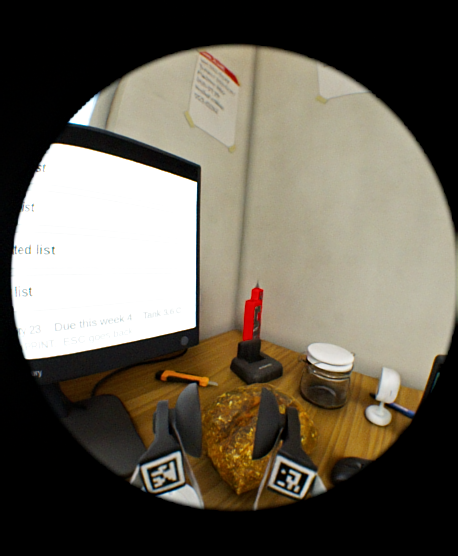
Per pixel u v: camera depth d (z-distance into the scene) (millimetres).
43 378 183
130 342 261
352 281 539
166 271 295
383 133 463
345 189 543
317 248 602
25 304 172
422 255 426
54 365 194
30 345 174
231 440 214
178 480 75
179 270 311
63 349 202
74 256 209
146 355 278
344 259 552
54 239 193
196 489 67
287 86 643
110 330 241
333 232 570
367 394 408
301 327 638
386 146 463
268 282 717
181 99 509
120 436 241
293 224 652
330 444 277
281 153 673
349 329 544
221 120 632
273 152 694
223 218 700
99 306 231
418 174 418
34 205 173
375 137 479
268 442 94
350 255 541
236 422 233
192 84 525
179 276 311
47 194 182
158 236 283
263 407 101
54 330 195
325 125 568
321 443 280
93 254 224
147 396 360
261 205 732
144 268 271
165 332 298
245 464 193
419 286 432
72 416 251
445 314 388
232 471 192
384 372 318
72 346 209
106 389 359
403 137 428
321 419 335
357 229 527
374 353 499
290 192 656
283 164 670
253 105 745
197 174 326
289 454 78
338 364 352
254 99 741
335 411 356
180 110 513
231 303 789
